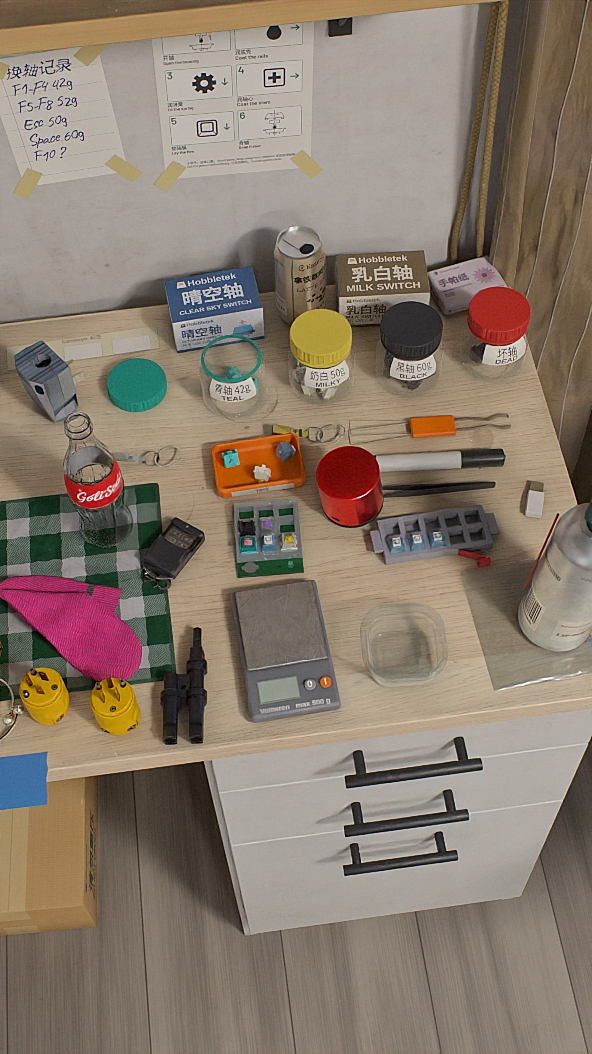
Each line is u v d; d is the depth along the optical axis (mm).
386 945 1705
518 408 1265
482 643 1123
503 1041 1635
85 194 1259
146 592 1162
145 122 1195
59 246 1314
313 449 1246
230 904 1742
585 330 1398
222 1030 1653
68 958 1710
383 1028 1648
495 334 1226
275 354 1314
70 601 1139
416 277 1301
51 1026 1663
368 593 1155
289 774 1186
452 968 1686
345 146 1250
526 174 1252
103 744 1083
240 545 1172
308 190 1293
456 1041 1636
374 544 1171
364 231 1352
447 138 1259
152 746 1080
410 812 1322
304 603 1129
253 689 1089
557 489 1210
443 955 1696
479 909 1727
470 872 1539
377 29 1141
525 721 1151
